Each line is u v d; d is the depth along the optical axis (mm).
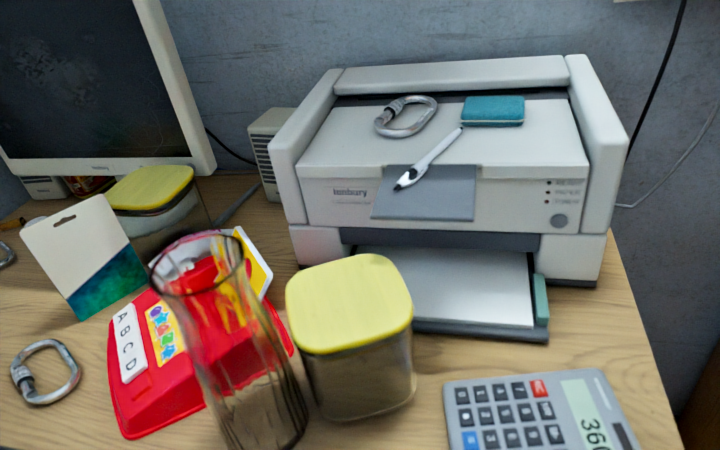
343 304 390
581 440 373
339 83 627
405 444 407
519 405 403
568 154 446
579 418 387
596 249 487
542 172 441
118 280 603
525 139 481
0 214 861
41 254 527
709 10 577
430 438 408
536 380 419
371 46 694
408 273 554
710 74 619
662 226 768
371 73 644
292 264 626
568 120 503
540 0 610
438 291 523
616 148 418
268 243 672
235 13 709
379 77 626
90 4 554
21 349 562
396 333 364
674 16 588
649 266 821
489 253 564
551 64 583
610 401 394
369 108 601
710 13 578
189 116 625
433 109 554
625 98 660
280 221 714
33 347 549
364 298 393
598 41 624
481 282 526
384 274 413
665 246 790
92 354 540
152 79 599
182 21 735
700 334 888
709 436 889
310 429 429
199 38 747
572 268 508
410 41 678
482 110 513
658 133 680
